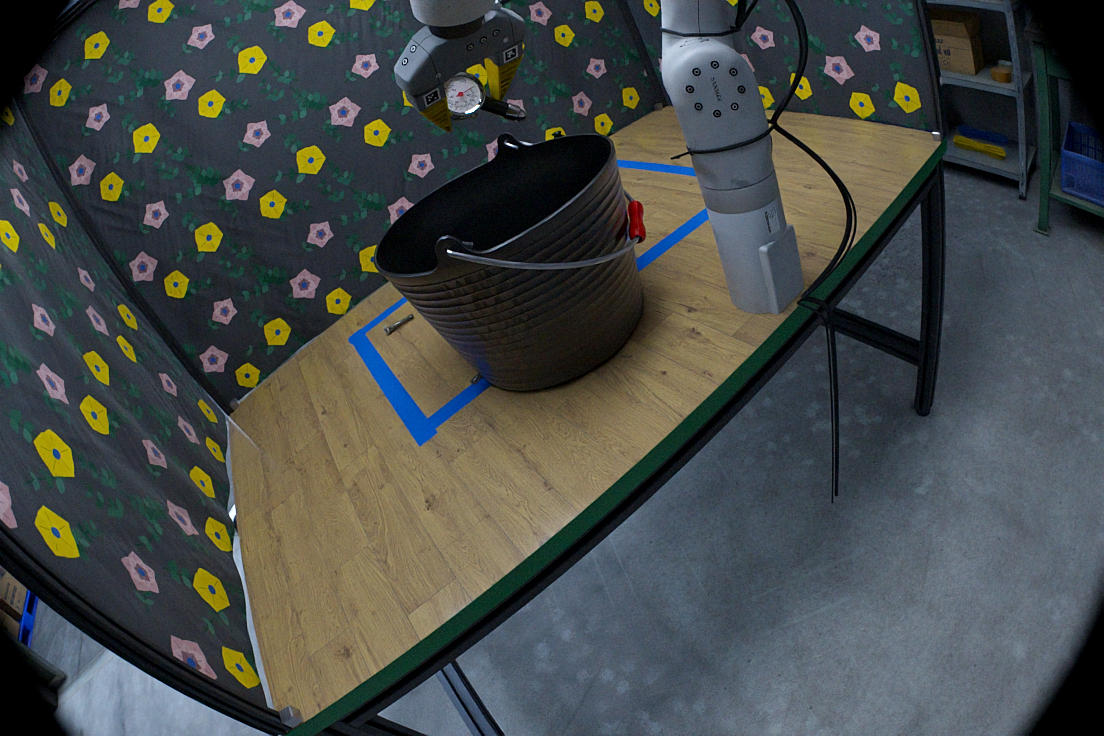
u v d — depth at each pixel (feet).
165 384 2.776
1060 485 2.801
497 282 1.809
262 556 2.217
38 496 1.074
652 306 2.408
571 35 3.953
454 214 2.611
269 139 3.104
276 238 3.379
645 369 2.128
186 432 2.683
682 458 2.000
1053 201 4.828
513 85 3.894
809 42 2.900
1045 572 2.459
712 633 3.606
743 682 3.208
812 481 4.168
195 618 1.572
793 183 2.720
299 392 3.265
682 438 1.898
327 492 2.376
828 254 2.166
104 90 2.243
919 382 3.847
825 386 4.807
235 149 2.986
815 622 3.292
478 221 2.673
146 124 2.549
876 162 2.558
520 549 1.734
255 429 3.178
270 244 3.368
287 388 3.394
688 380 1.988
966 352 4.212
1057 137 4.462
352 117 3.364
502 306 1.890
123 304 2.706
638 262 2.725
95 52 2.072
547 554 1.747
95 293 2.343
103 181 2.500
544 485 1.902
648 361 2.155
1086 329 3.466
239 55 2.725
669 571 4.166
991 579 2.730
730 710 3.087
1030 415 3.378
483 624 1.785
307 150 3.276
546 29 3.809
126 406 2.138
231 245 3.242
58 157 2.216
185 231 3.000
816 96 3.206
